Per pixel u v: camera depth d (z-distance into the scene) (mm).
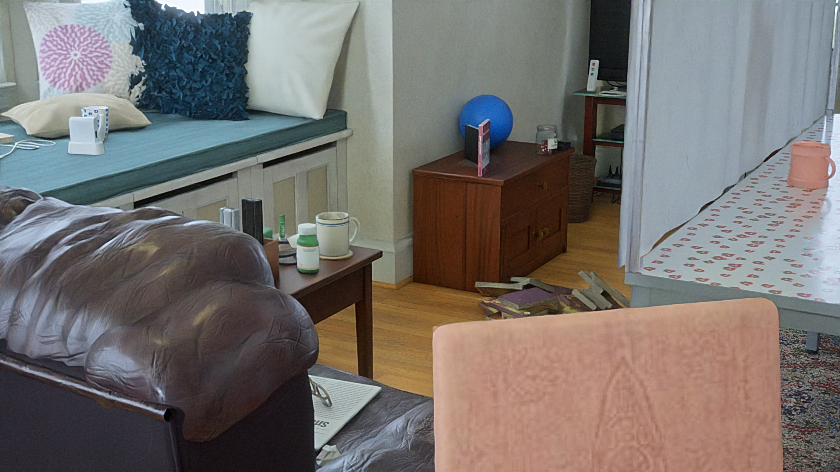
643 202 2079
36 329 1321
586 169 5284
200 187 3693
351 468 1650
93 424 1274
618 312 1253
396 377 3585
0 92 4077
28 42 4130
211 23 4165
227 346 1249
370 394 2169
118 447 1263
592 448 1245
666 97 2130
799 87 3194
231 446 1268
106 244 1371
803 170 2626
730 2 2422
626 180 2009
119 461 1273
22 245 1449
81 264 1349
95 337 1281
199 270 1336
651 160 2080
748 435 1292
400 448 1705
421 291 4394
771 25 2790
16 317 1344
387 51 4209
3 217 1599
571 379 1234
